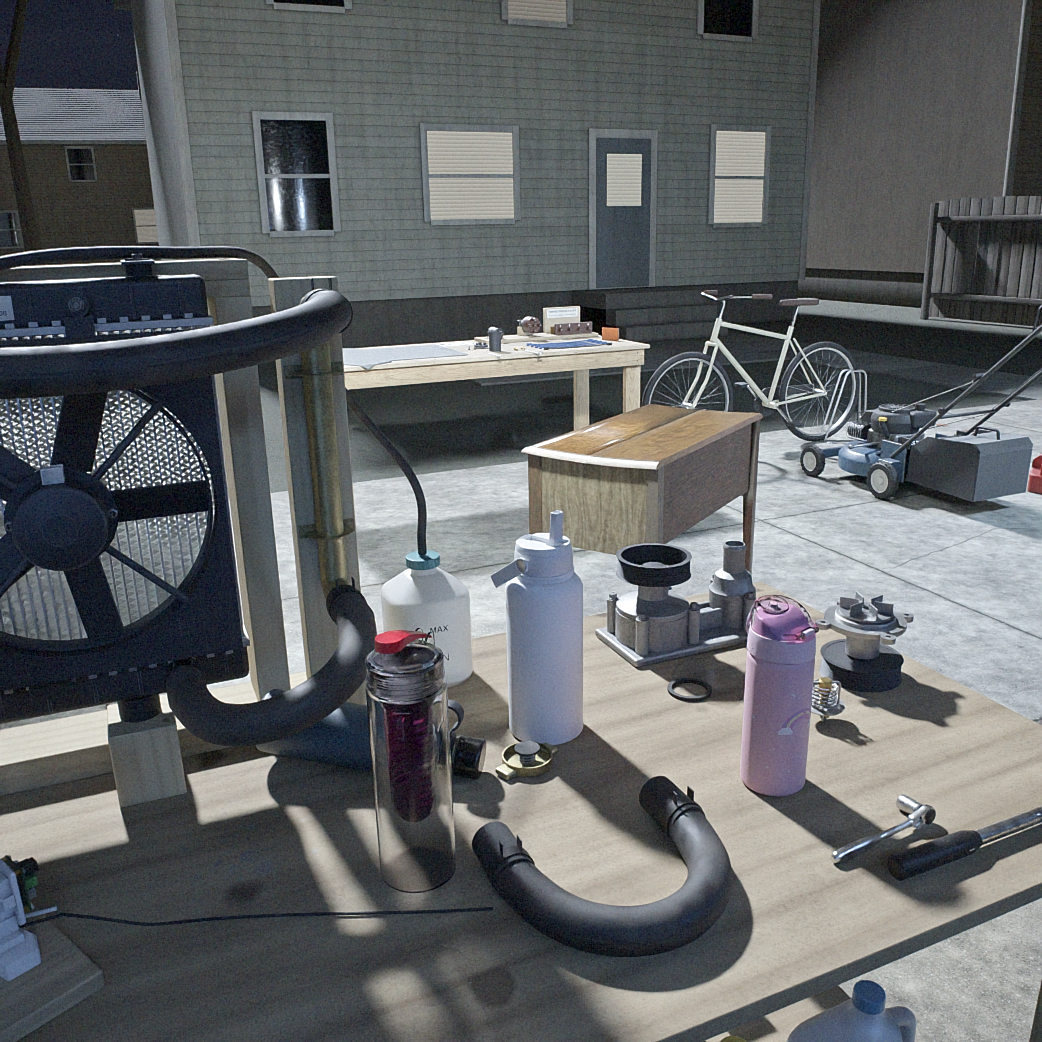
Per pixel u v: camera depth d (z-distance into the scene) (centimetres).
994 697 281.8
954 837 87.8
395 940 79.9
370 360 456.5
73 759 103.9
